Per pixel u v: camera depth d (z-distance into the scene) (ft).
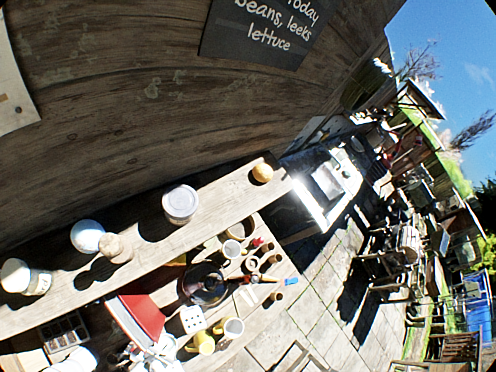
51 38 0.198
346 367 3.987
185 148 1.152
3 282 0.287
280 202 6.920
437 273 6.791
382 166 9.671
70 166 0.602
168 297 1.928
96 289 0.764
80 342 1.003
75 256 0.793
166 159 1.119
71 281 0.701
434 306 8.059
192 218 1.289
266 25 0.590
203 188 1.500
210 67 0.707
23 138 0.324
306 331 4.513
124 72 0.476
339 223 7.903
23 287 0.370
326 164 4.723
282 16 0.570
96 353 1.076
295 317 4.694
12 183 0.369
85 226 0.709
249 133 1.518
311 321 4.772
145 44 0.431
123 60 0.429
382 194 12.247
